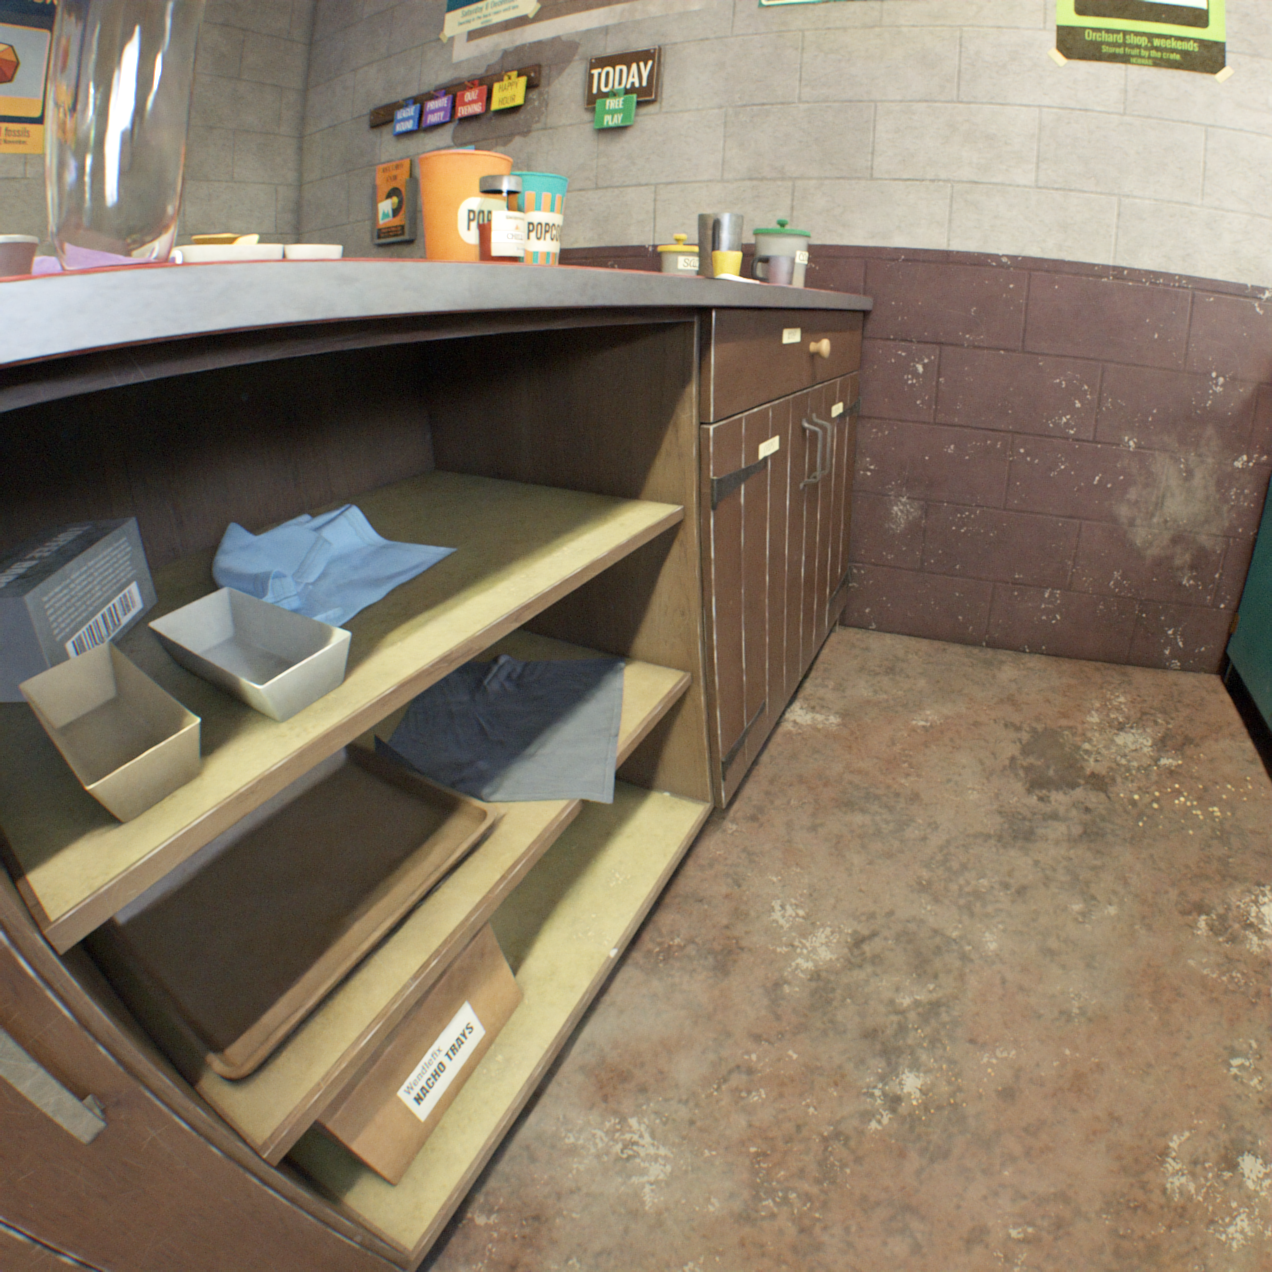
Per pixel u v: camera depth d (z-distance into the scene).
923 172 1.464
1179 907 0.896
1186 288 1.398
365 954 0.385
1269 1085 0.567
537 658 0.897
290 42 1.643
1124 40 1.263
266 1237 0.152
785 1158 0.524
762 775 1.209
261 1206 0.160
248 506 0.608
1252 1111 0.536
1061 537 1.633
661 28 1.486
